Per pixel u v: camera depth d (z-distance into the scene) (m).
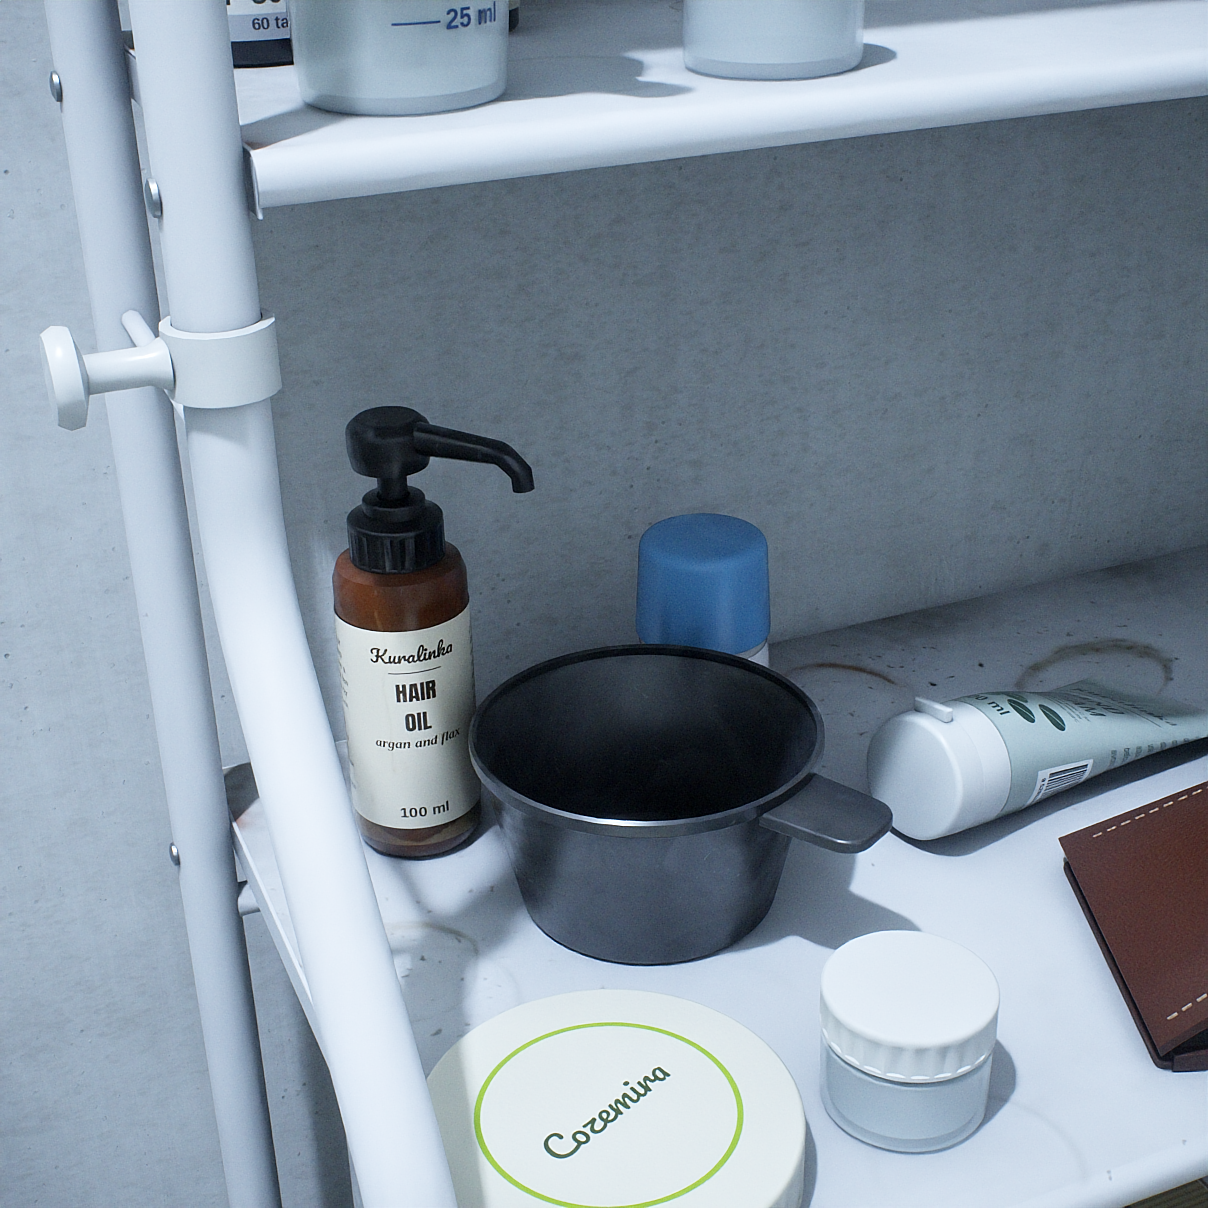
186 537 0.541
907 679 0.668
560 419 0.638
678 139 0.394
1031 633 0.699
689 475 0.670
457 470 0.630
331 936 0.375
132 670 0.612
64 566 0.587
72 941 0.646
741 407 0.666
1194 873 0.506
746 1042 0.460
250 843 0.580
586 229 0.612
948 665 0.677
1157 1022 0.474
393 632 0.530
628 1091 0.445
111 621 0.602
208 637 0.618
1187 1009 0.470
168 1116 0.694
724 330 0.650
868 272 0.665
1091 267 0.705
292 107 0.404
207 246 0.362
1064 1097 0.466
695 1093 0.444
